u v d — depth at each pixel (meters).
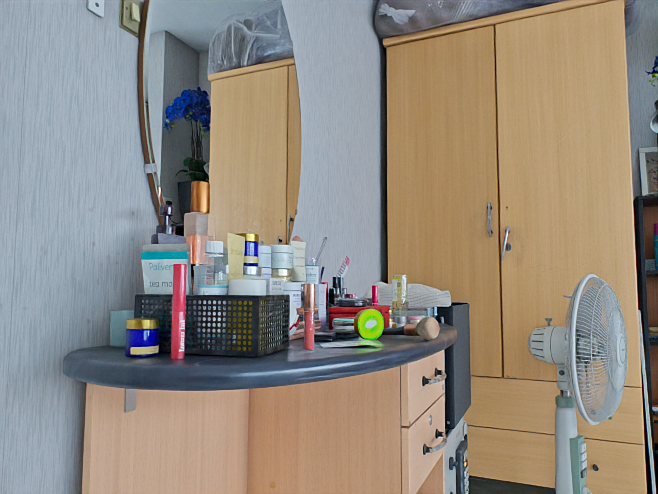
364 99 2.035
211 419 0.990
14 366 0.678
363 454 0.996
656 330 2.105
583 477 1.537
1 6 0.676
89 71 0.804
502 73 1.997
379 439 0.985
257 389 1.106
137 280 0.885
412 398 0.996
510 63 1.988
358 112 1.964
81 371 0.631
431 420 1.135
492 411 1.913
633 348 1.743
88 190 0.796
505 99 1.985
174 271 0.647
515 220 1.934
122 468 0.783
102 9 0.824
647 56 2.252
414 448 0.998
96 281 0.804
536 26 1.959
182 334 0.642
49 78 0.739
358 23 1.996
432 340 0.918
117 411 0.778
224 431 1.028
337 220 1.735
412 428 0.989
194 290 0.752
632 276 1.761
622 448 1.733
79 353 0.692
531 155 1.929
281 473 1.066
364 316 0.886
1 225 0.667
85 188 0.791
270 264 1.076
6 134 0.677
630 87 2.269
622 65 1.826
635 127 2.249
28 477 0.691
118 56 0.860
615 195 1.802
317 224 1.583
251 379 0.595
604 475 1.748
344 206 1.799
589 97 1.862
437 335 0.913
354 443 1.006
